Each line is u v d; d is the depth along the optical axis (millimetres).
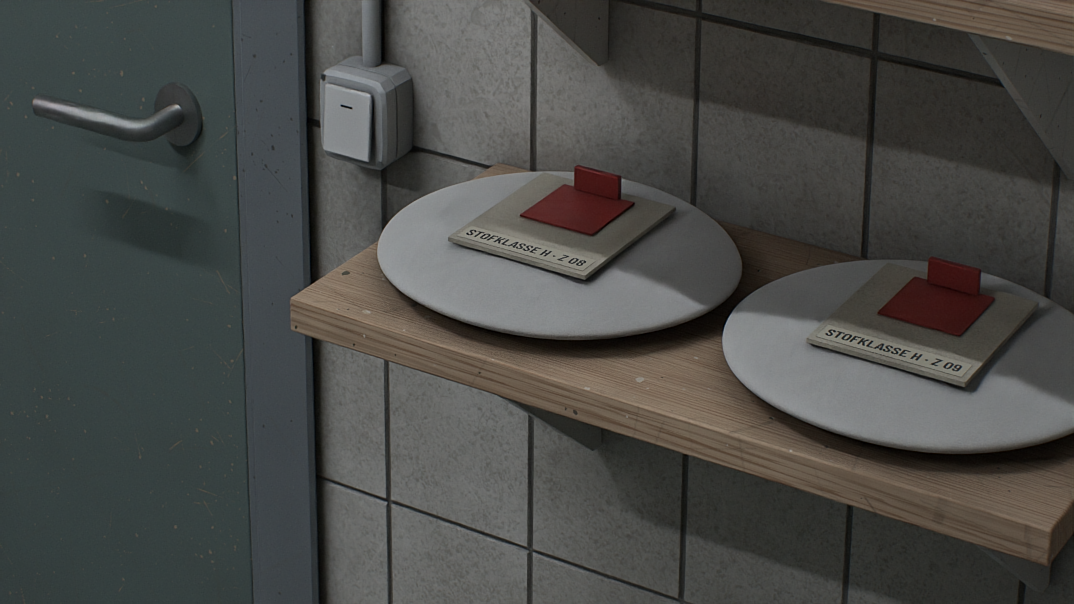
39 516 2595
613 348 1845
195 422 2433
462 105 2154
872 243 1981
